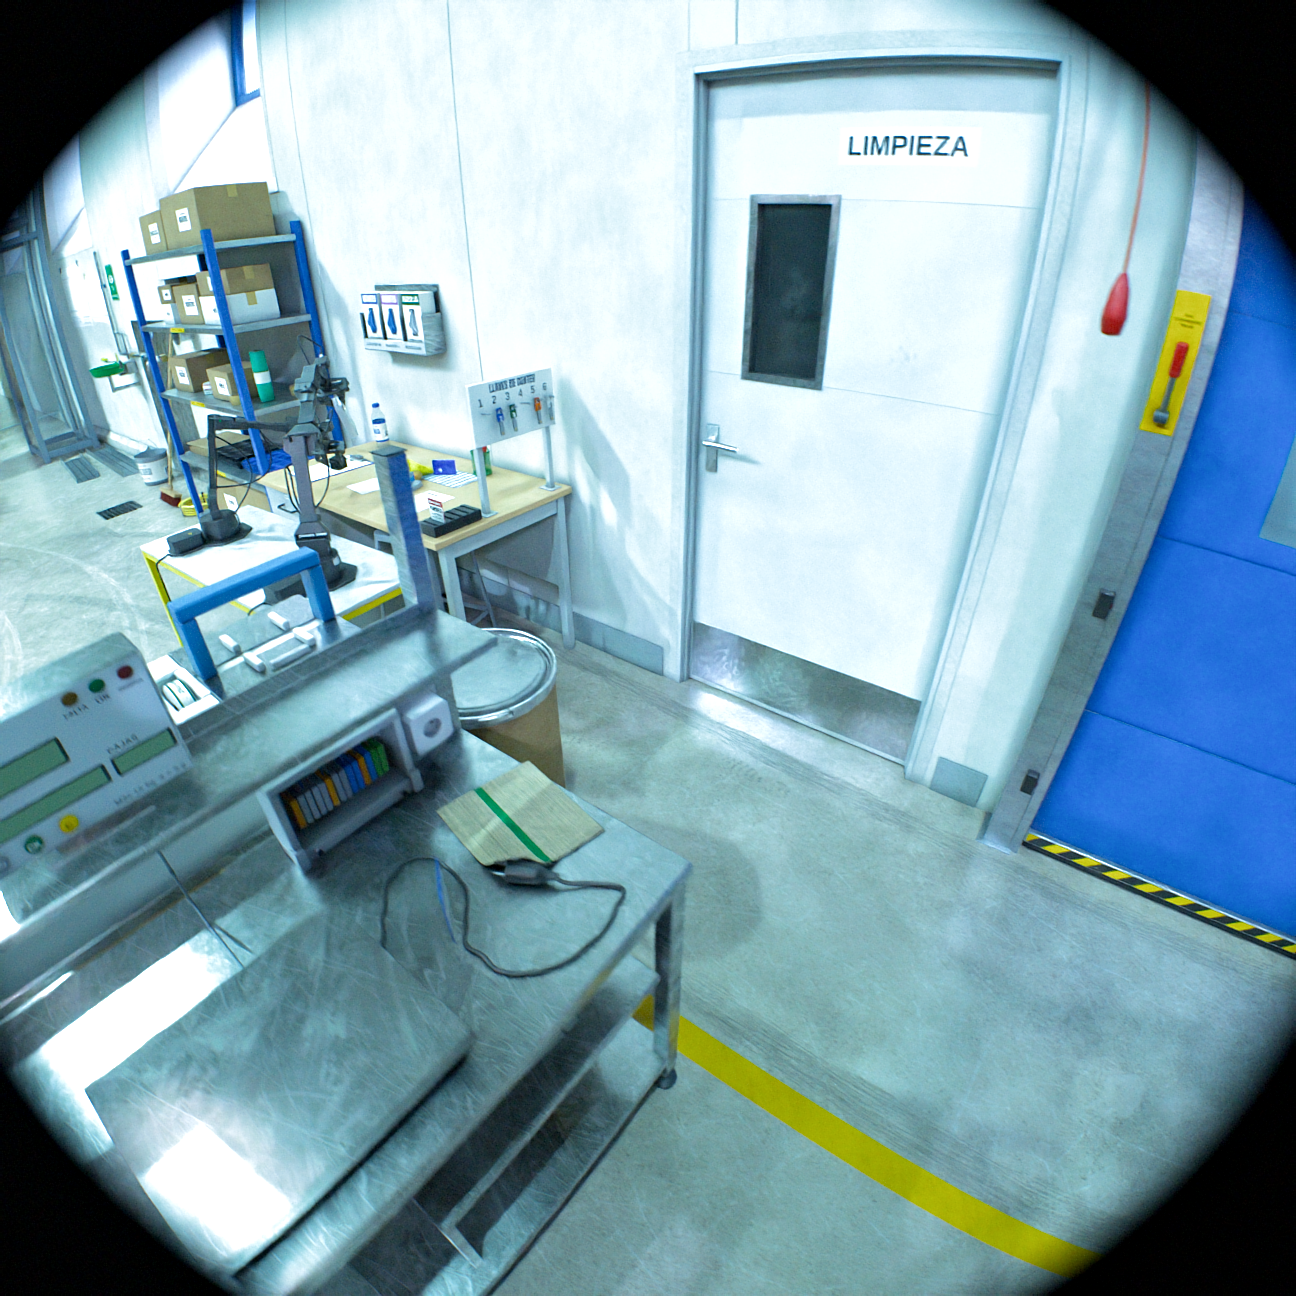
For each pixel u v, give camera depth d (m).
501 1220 1.121
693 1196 1.274
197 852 1.013
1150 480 1.368
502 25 1.893
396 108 2.303
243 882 1.009
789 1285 1.123
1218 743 1.550
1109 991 1.605
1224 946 1.672
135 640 3.138
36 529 4.508
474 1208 1.137
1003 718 1.983
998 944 1.751
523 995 0.864
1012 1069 1.461
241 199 2.819
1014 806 1.946
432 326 2.650
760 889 1.934
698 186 1.826
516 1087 1.028
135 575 3.765
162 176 3.712
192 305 3.147
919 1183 1.269
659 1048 1.379
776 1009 1.626
